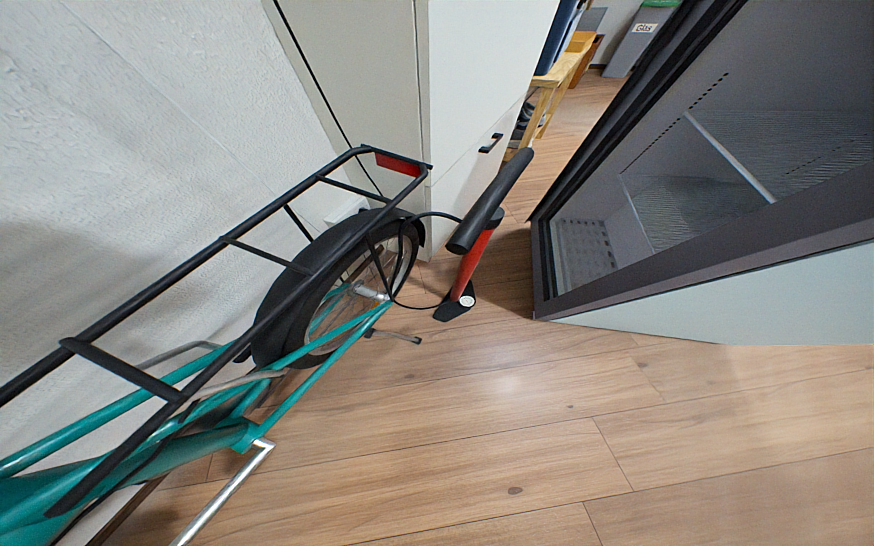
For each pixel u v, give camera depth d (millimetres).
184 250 325
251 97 300
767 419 524
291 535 454
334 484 496
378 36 247
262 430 338
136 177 250
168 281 167
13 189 194
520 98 690
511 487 479
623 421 535
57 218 221
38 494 121
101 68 200
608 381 585
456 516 458
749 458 487
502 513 458
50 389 280
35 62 176
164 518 478
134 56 211
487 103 474
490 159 773
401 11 221
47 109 189
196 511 482
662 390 567
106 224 249
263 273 465
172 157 266
